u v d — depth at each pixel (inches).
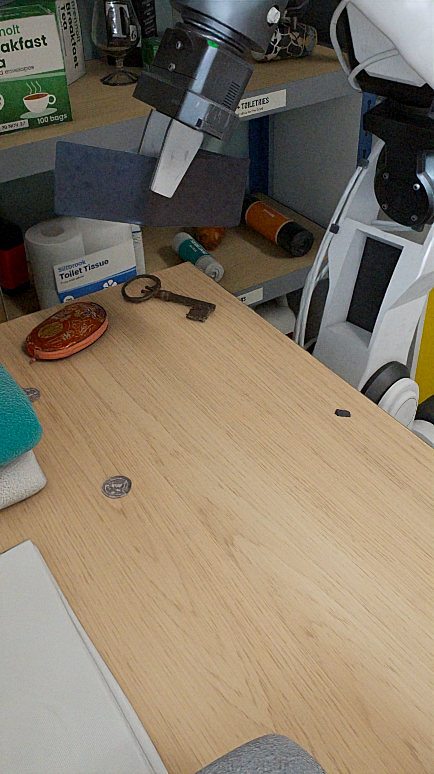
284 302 71.07
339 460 27.57
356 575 23.42
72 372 32.61
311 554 24.15
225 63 22.71
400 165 39.39
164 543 24.75
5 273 59.63
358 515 25.40
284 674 20.84
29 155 44.93
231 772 14.11
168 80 23.72
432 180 39.34
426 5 21.66
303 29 56.25
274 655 21.32
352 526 25.02
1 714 20.11
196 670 21.04
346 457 27.69
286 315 70.32
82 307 35.15
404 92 35.78
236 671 20.97
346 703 20.10
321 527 25.04
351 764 18.82
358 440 28.40
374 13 22.58
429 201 39.43
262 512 25.68
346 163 65.71
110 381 31.98
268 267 63.40
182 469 27.51
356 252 43.10
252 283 61.35
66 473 27.58
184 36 23.13
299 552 24.23
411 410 44.65
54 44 44.68
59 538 25.10
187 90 22.57
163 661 21.30
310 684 20.57
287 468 27.34
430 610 22.31
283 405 30.25
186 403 30.59
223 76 22.89
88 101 50.87
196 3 22.18
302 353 33.08
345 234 42.45
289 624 22.11
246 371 32.18
